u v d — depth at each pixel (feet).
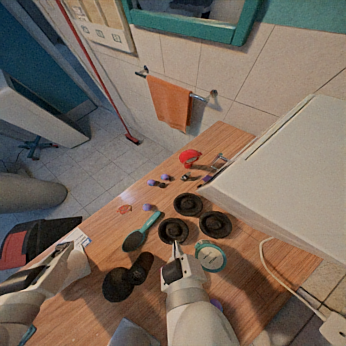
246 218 0.888
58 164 5.446
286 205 0.558
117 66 2.281
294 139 0.671
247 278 1.071
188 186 1.440
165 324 1.026
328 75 0.840
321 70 0.841
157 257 1.212
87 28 1.783
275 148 0.665
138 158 5.048
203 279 0.691
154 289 1.122
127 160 5.078
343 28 0.671
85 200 4.641
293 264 0.991
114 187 4.694
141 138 5.417
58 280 0.690
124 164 5.023
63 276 0.724
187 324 0.411
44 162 5.588
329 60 0.787
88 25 1.720
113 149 5.380
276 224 0.550
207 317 0.422
